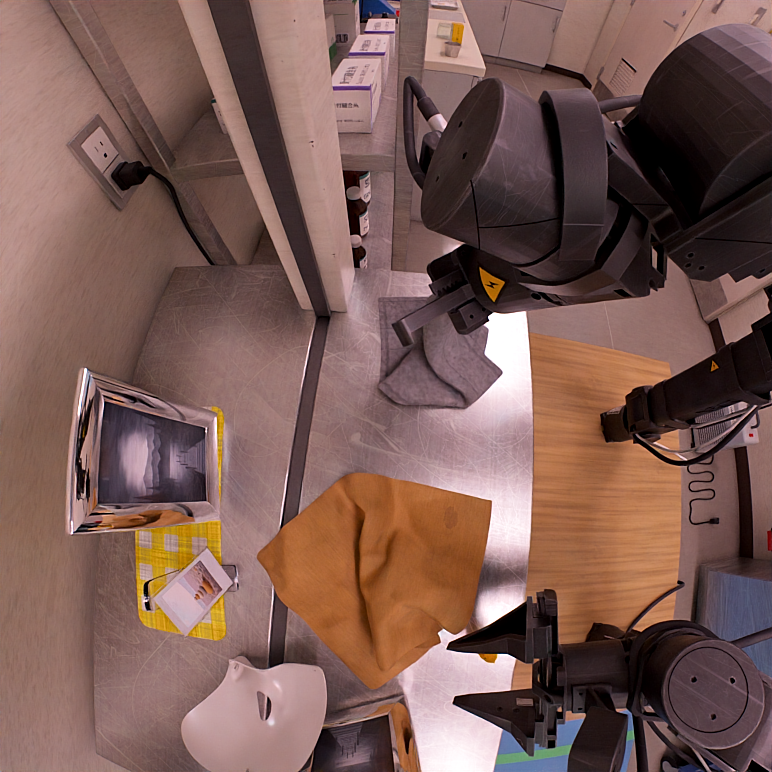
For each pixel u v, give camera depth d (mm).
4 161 154
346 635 298
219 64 124
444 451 372
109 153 270
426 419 383
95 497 189
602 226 81
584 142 66
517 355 409
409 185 399
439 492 352
